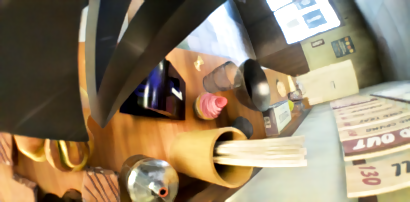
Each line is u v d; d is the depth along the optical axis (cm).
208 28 198.2
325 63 182.1
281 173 25.9
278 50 244.4
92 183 14.5
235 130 23.2
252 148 16.6
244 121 39.4
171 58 32.6
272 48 259.3
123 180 17.3
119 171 20.1
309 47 198.8
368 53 117.7
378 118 20.6
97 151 18.4
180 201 21.3
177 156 24.6
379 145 10.8
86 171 14.5
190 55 36.9
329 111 73.1
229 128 22.6
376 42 94.1
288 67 234.6
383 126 15.5
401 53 41.3
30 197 5.8
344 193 11.2
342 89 105.1
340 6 134.4
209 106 30.7
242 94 38.8
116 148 20.9
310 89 133.2
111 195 16.0
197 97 35.6
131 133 23.4
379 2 44.9
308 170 22.5
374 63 111.9
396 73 61.7
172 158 26.1
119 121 22.3
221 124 39.4
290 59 229.4
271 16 246.8
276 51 247.7
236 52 235.7
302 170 23.6
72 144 13.5
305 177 20.6
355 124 26.2
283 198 17.4
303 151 14.8
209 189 24.1
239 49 246.3
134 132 23.8
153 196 14.9
